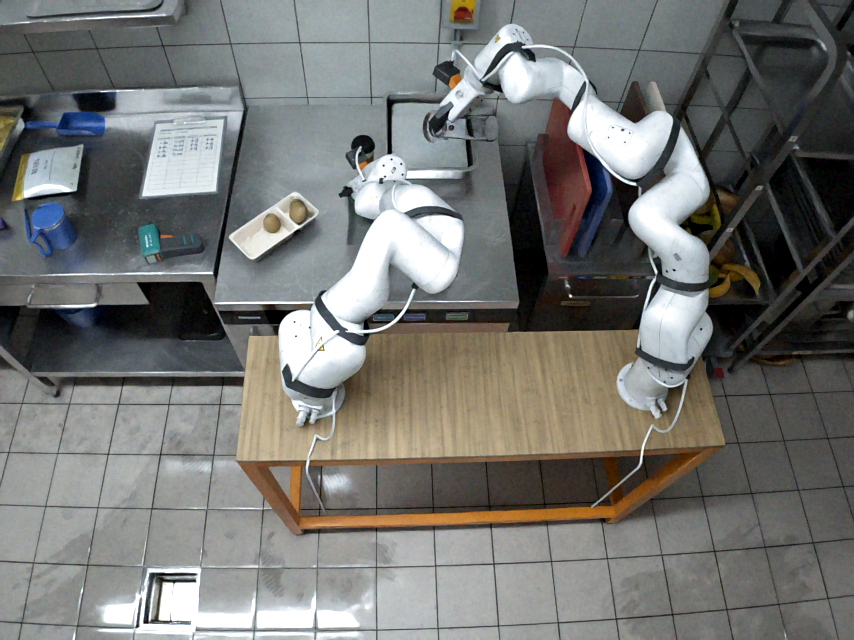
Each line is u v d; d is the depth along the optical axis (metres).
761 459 2.284
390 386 1.450
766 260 2.295
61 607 1.917
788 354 2.496
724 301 1.960
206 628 1.916
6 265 1.559
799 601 2.018
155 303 2.261
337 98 1.901
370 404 1.425
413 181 1.729
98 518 2.075
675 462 1.588
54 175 1.653
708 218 2.131
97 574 1.980
